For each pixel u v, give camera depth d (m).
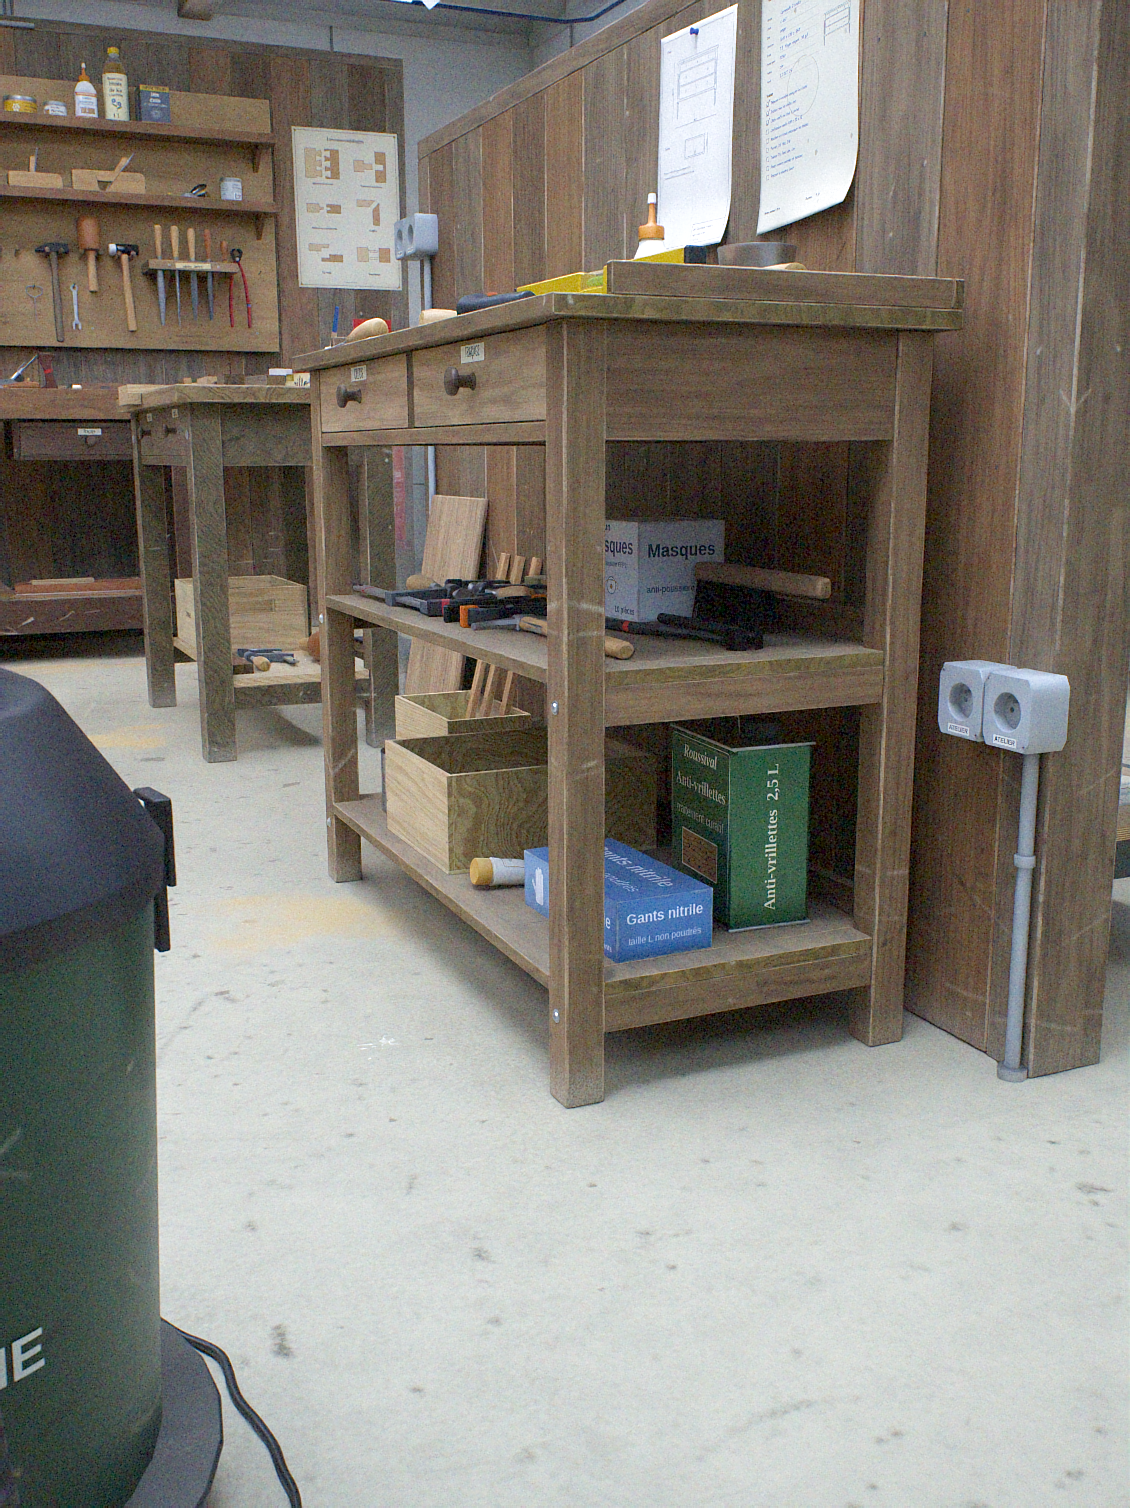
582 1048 1.473
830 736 1.830
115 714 3.747
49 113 4.810
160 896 0.875
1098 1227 1.251
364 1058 1.607
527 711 2.741
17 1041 0.693
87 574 5.249
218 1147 1.402
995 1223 1.258
